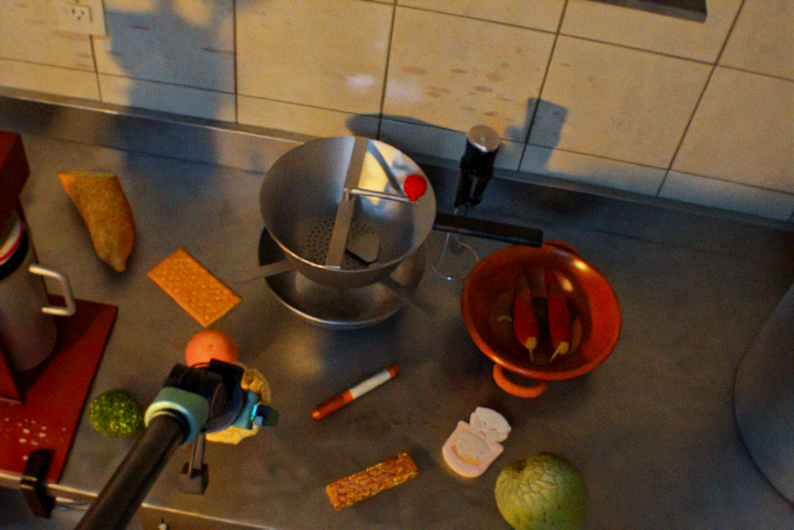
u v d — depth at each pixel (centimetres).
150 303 137.5
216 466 124.8
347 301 140.6
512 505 118.7
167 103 146.1
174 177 150.6
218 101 144.4
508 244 149.5
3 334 116.7
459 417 132.2
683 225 148.8
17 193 107.1
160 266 140.5
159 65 140.1
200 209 147.6
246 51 136.0
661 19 122.0
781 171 139.6
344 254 134.7
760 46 122.8
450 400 133.6
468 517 124.3
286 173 132.4
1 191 102.5
